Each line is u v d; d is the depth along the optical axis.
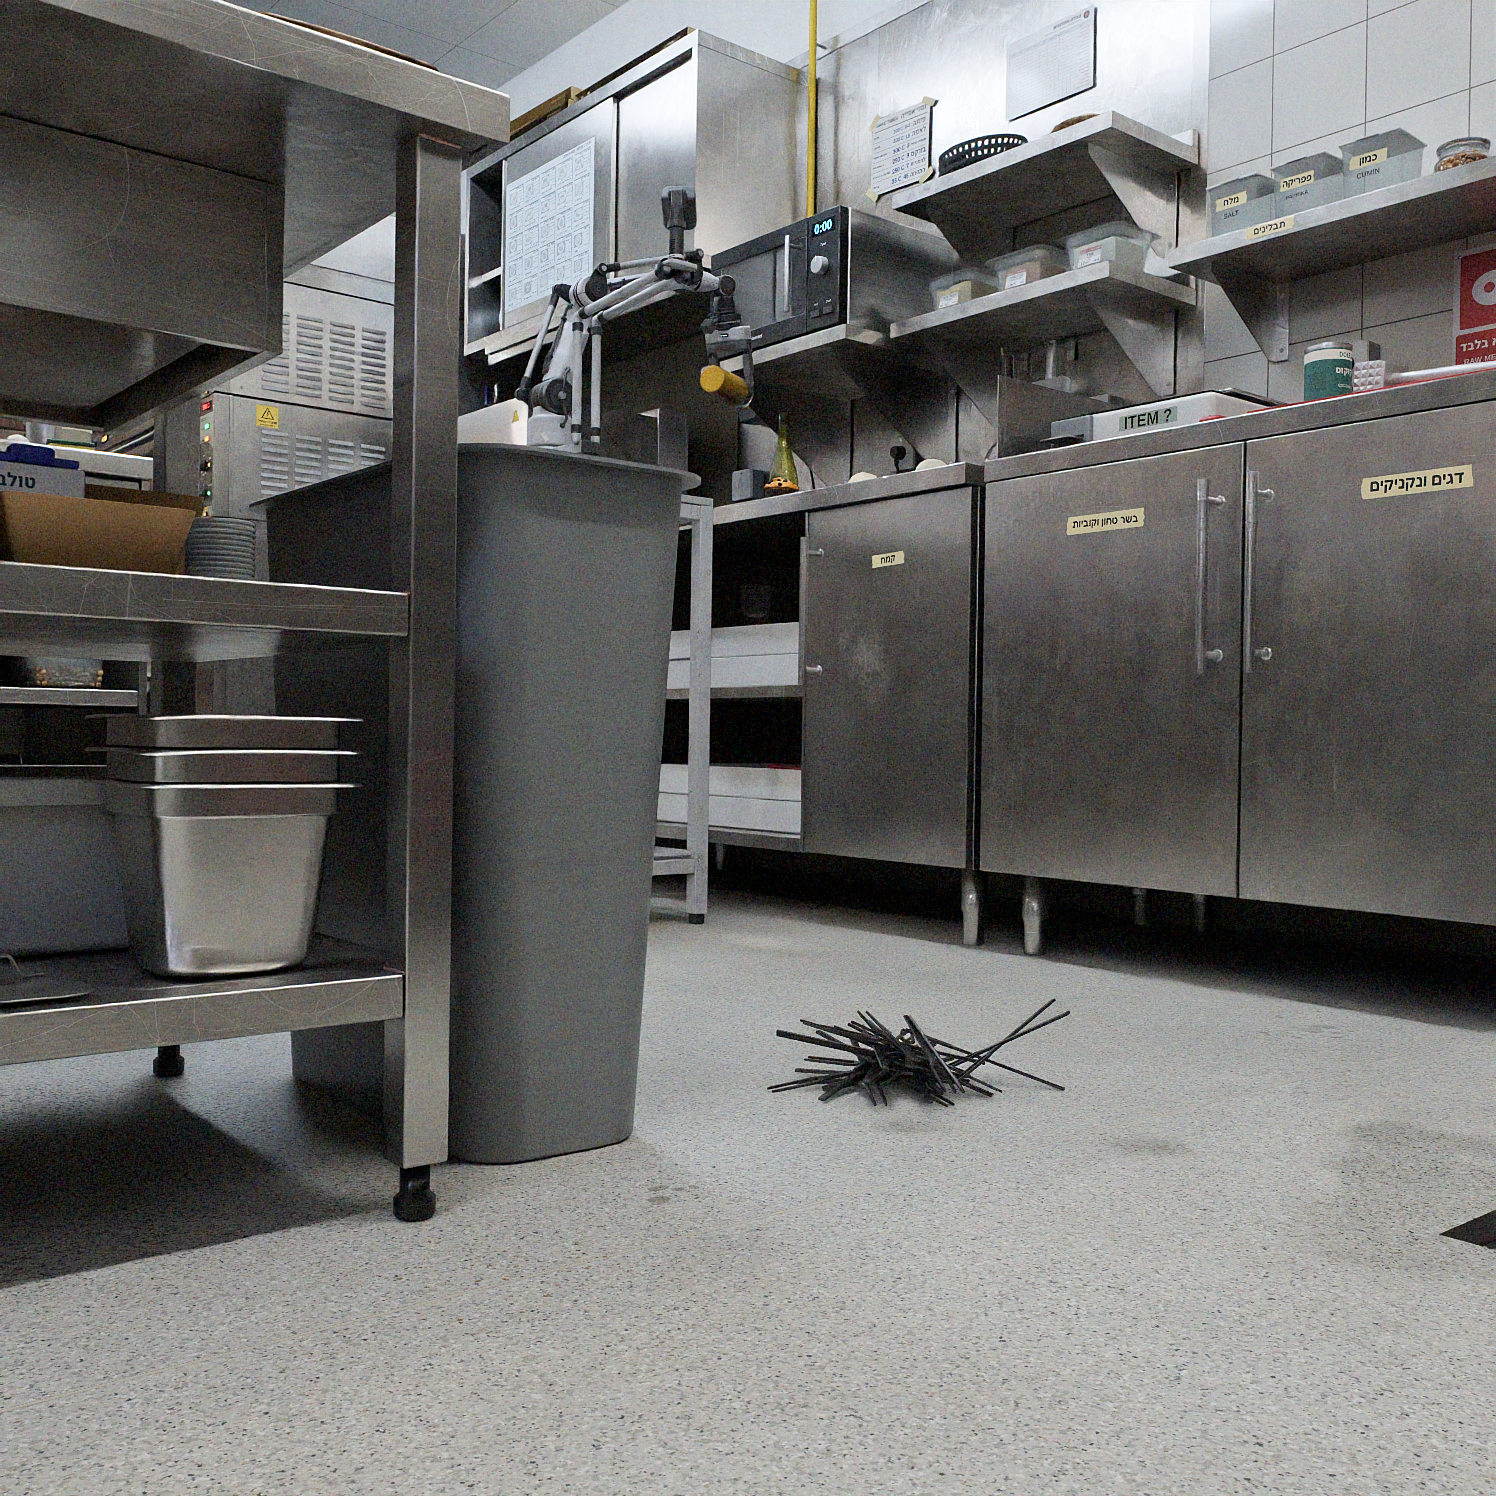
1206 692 2.303
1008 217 3.457
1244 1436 0.826
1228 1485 0.771
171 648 1.366
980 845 2.666
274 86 1.069
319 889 1.161
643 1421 0.833
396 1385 0.874
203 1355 0.912
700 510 3.013
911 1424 0.834
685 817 3.467
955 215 3.431
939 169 3.426
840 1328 0.968
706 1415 0.841
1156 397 3.206
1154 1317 0.995
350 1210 1.191
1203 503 2.251
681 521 3.068
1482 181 2.415
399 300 1.170
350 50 1.080
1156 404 2.542
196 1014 1.048
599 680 1.347
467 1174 1.293
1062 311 3.185
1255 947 2.806
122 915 1.235
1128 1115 1.531
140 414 1.523
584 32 5.013
